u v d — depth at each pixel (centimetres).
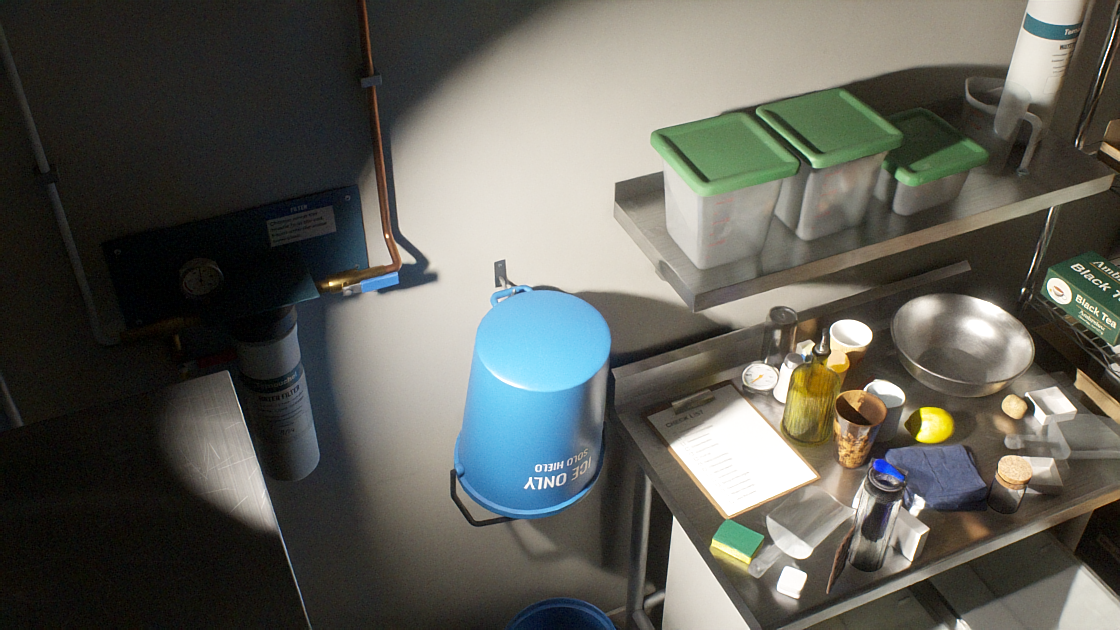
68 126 157.6
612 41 186.9
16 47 148.6
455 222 195.6
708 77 199.8
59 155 159.6
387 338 204.8
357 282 183.1
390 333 204.4
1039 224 267.9
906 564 206.5
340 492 223.5
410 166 185.0
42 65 151.3
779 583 200.5
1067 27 205.5
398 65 173.2
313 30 164.2
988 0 217.1
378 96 174.9
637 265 220.3
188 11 155.1
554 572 270.1
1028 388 242.3
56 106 155.3
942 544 210.0
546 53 183.0
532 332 192.2
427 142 183.6
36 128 156.0
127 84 157.6
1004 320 246.7
